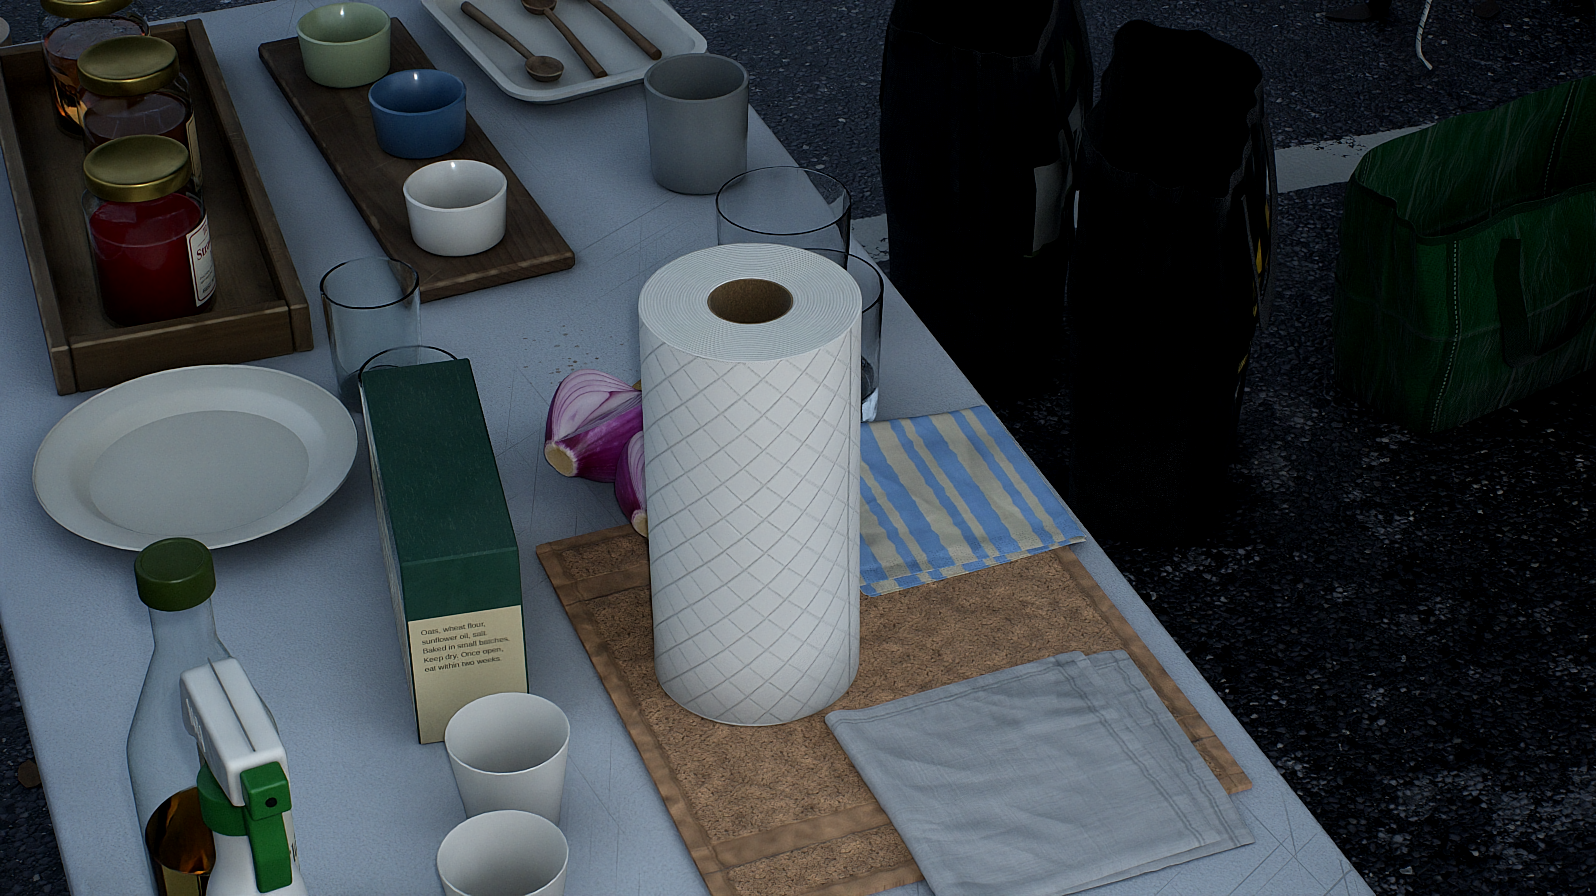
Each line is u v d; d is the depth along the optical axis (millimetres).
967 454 1695
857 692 1524
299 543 1641
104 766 1485
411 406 1542
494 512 1463
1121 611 1587
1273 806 1456
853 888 1403
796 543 1436
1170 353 2728
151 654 1560
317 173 1991
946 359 1796
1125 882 1411
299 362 1796
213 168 1983
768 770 1474
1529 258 2955
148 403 1735
